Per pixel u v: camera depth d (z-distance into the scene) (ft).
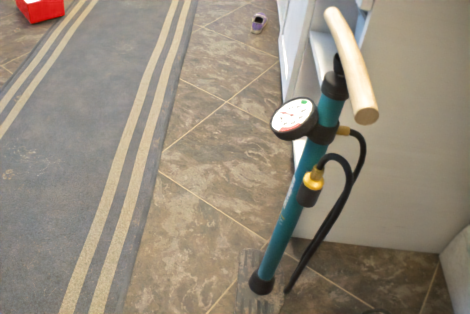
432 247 3.060
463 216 2.758
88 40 5.769
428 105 2.232
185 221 3.428
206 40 5.814
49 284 2.942
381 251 3.151
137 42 5.715
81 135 4.225
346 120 2.439
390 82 2.199
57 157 3.976
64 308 2.799
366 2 1.942
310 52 3.711
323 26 3.513
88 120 4.408
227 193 3.664
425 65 2.075
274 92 4.860
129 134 4.241
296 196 2.029
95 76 5.059
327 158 1.765
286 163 3.952
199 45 5.699
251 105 4.657
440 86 2.132
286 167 3.911
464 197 2.633
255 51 5.602
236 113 4.542
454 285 2.761
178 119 4.453
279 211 3.503
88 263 3.091
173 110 4.572
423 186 2.650
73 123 4.368
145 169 3.866
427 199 2.722
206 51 5.574
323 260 3.113
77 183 3.722
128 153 4.025
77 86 4.894
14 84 4.927
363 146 1.897
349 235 3.149
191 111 4.561
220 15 6.469
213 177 3.812
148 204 3.546
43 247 3.194
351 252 3.159
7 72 5.165
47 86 4.897
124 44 5.671
